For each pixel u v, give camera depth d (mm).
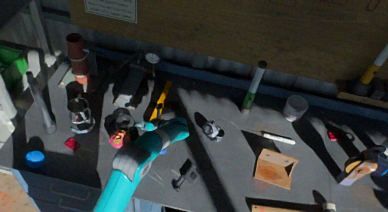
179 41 1443
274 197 1247
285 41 1333
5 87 1351
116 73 1578
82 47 1346
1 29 1249
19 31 1727
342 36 1264
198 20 1340
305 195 1269
